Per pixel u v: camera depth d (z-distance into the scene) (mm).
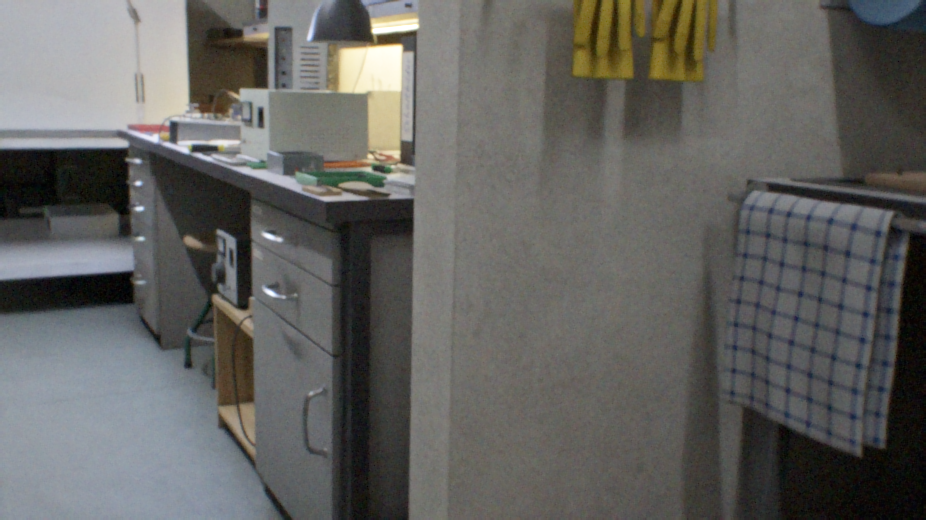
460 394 1142
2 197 5341
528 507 1228
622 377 1267
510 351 1167
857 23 1366
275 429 2031
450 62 1079
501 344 1158
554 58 1120
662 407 1314
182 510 2120
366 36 1937
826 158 1386
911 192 1130
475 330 1136
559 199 1161
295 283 1831
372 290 1681
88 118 3715
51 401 2811
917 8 1213
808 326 1115
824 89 1357
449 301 1123
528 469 1216
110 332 3594
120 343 3448
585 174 1174
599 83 1159
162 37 3793
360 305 1628
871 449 1572
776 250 1151
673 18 1134
